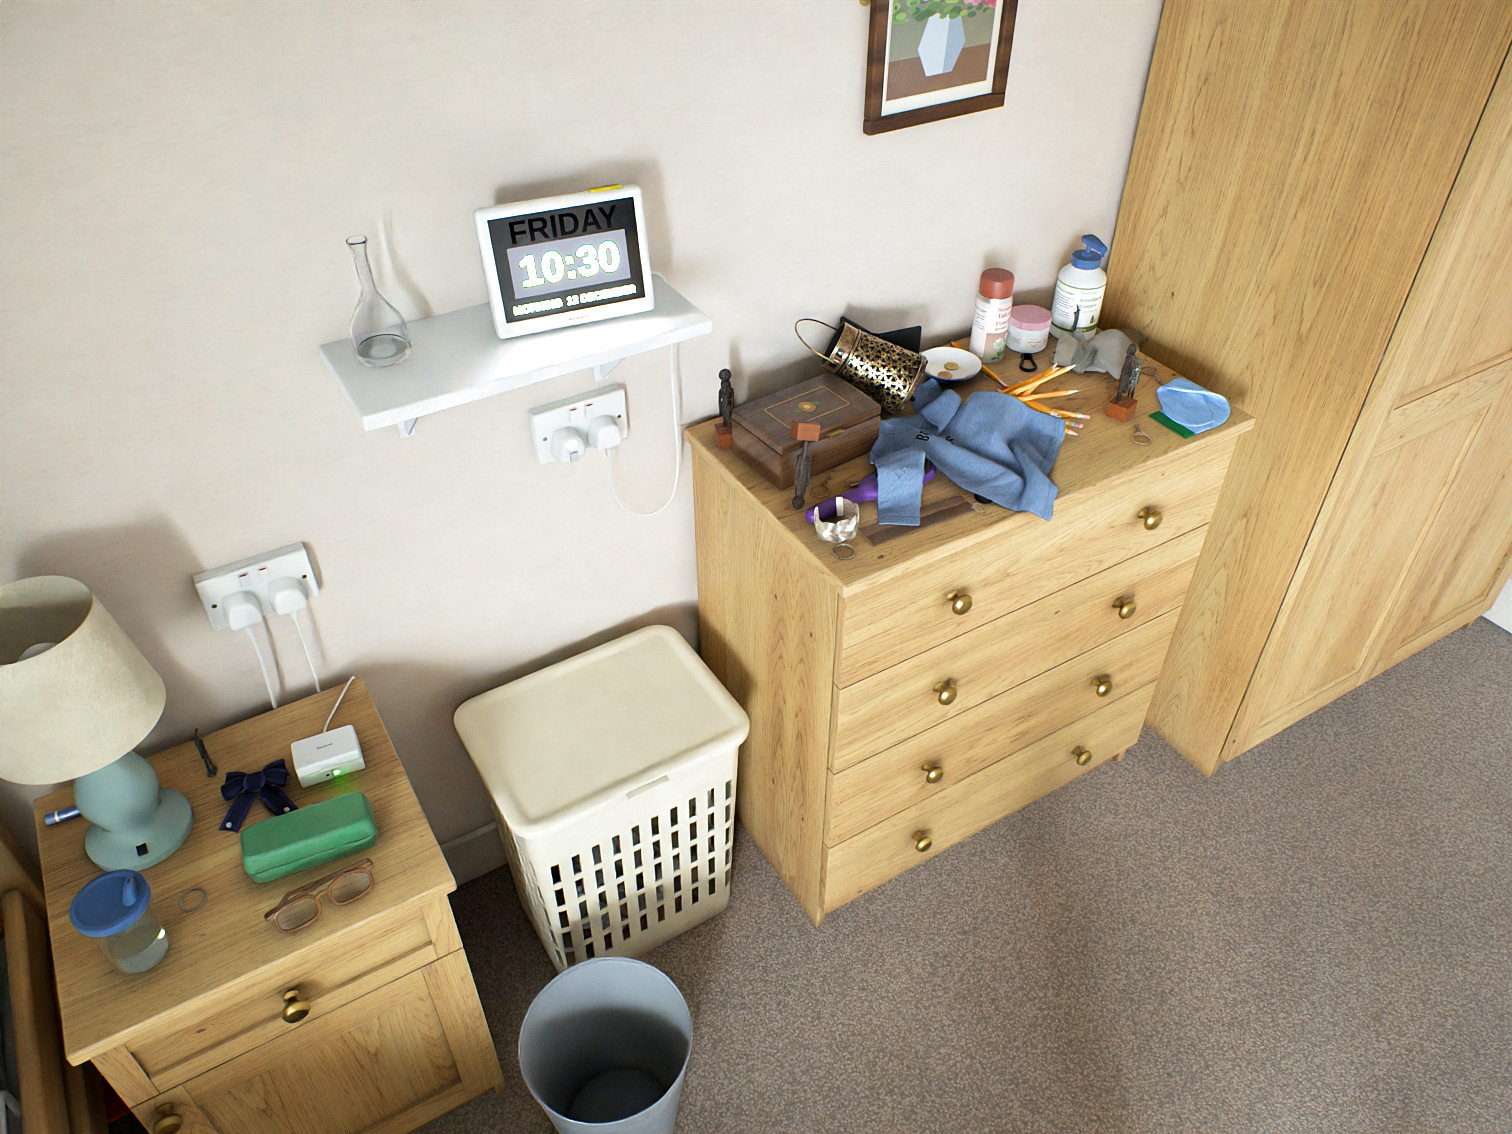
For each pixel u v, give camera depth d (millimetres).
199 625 1539
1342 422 1765
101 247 1218
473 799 2027
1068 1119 1782
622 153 1473
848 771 1760
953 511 1589
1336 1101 1802
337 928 1355
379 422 1287
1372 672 2409
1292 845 2181
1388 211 1589
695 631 2085
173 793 1495
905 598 1576
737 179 1586
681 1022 1668
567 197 1355
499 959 2003
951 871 2140
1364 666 2358
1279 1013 1917
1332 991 1947
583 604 1896
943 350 1907
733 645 1931
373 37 1241
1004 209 1889
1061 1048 1871
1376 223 1610
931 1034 1891
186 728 1622
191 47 1158
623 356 1411
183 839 1452
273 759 1559
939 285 1910
